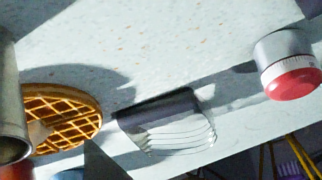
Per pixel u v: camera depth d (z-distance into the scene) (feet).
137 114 1.846
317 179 15.053
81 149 2.215
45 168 2.358
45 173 2.426
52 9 1.252
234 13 1.434
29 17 1.264
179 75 1.732
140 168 2.651
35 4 1.220
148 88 1.779
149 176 2.827
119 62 1.567
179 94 1.809
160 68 1.657
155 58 1.588
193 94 1.785
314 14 1.469
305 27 1.589
